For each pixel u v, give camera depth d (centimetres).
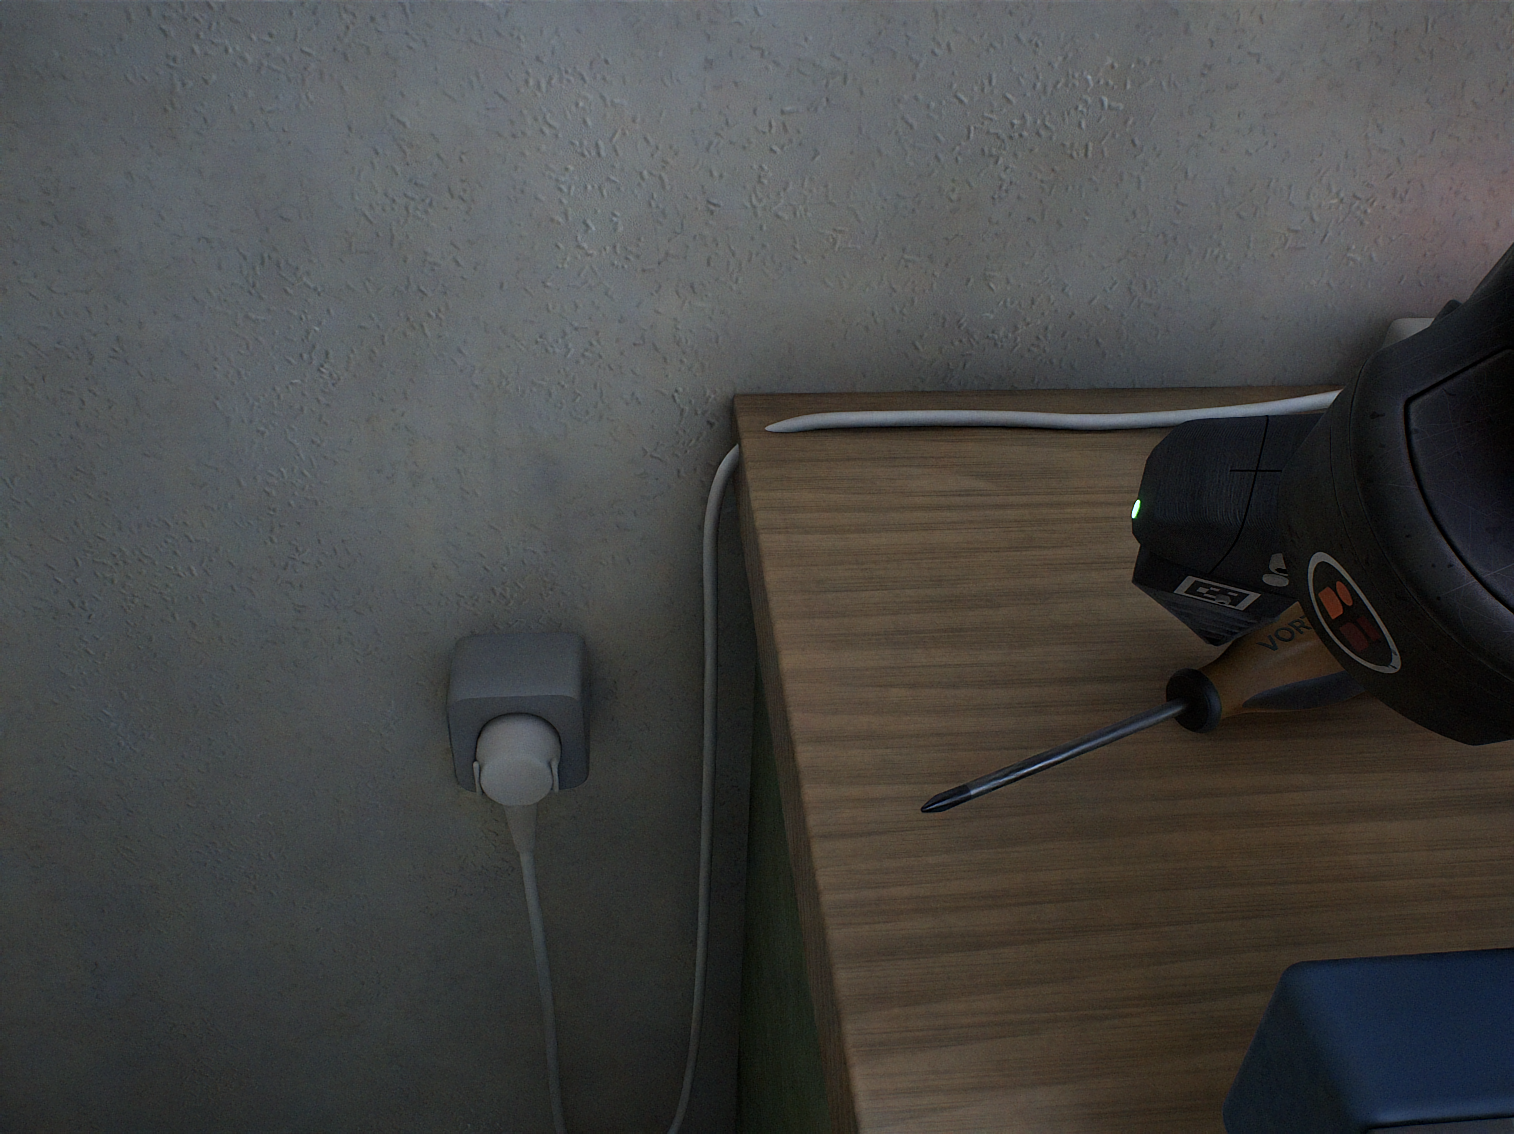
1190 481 29.3
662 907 74.3
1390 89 49.7
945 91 48.1
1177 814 35.7
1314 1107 19.3
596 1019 80.1
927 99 48.3
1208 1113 28.3
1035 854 34.3
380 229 49.2
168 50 44.7
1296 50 48.4
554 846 70.5
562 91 46.8
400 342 52.1
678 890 73.6
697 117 47.9
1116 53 47.9
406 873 70.6
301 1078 80.9
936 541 46.2
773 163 49.2
